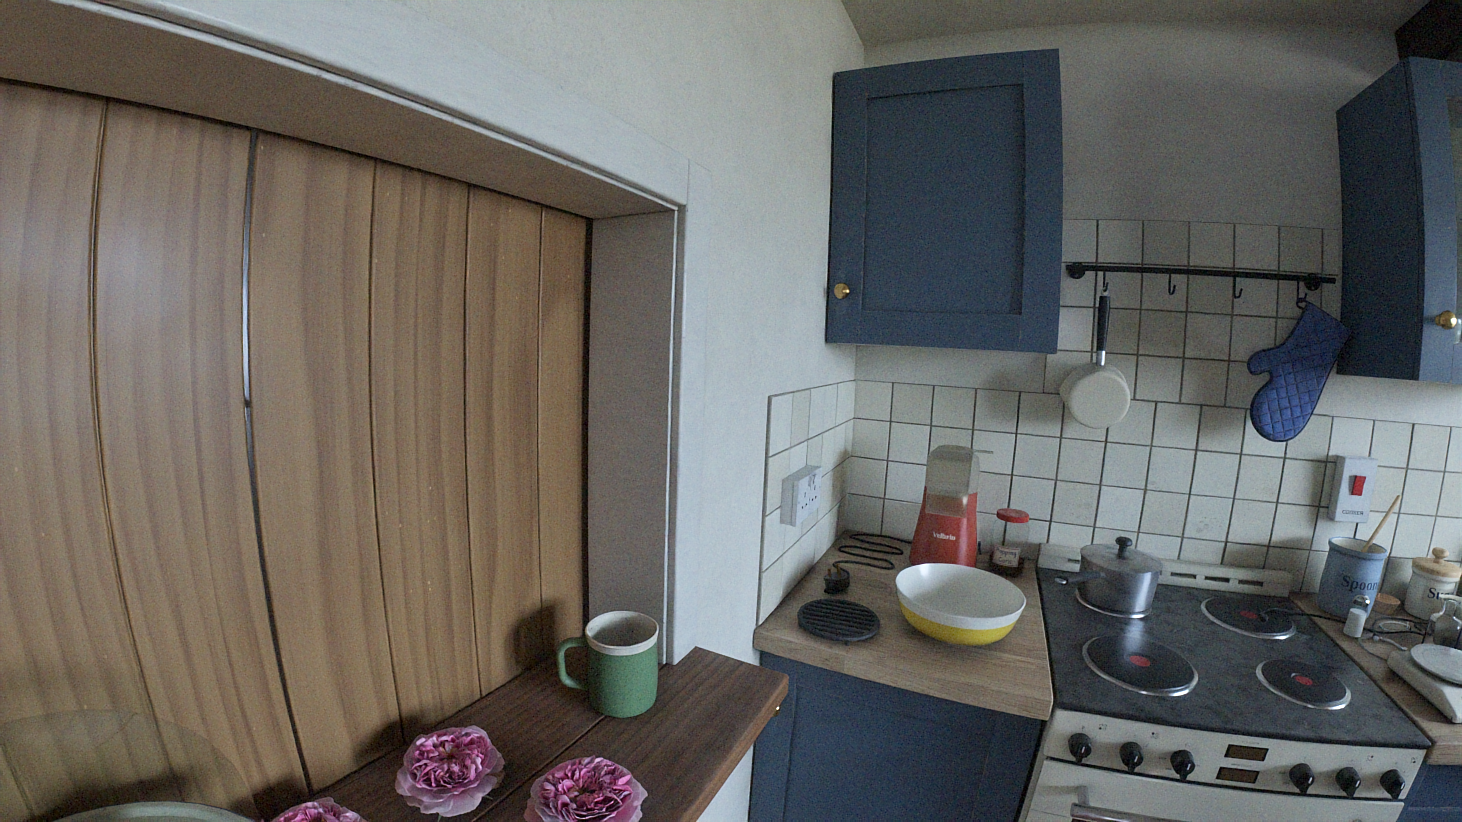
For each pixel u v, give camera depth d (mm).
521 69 378
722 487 777
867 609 977
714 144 679
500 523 588
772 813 982
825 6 1049
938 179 1032
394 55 289
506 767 465
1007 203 974
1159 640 835
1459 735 409
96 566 261
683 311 619
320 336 401
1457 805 404
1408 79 585
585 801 388
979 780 796
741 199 760
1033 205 945
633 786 424
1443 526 759
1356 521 849
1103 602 960
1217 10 906
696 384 655
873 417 1412
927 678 791
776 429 926
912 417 1364
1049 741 707
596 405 683
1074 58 1111
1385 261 718
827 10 1062
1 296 208
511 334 584
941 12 1150
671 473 640
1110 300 1124
